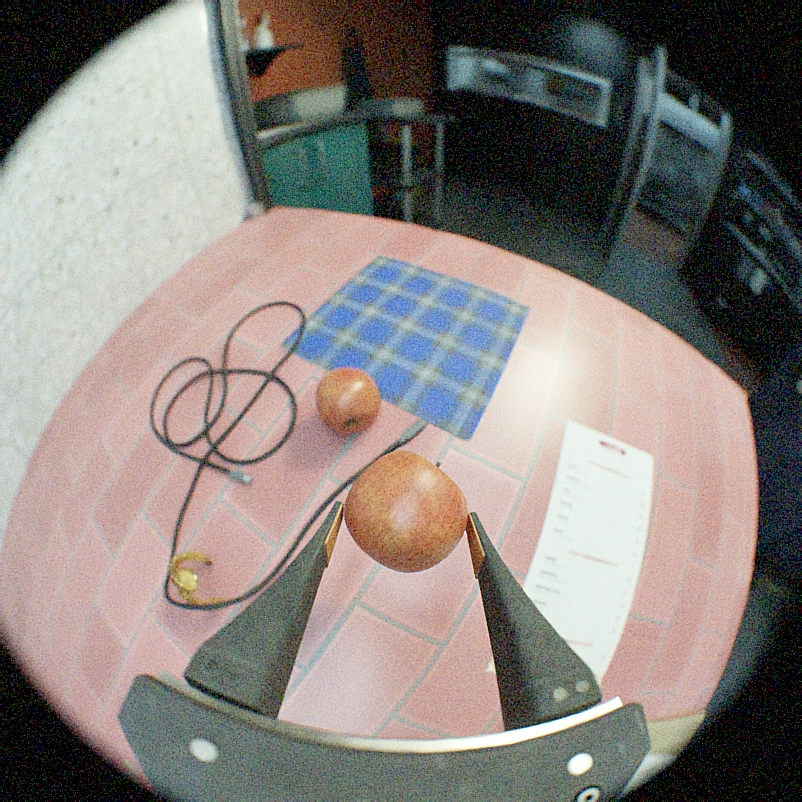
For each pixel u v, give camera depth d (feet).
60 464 0.973
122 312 1.534
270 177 2.471
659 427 0.977
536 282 1.473
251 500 0.923
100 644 0.517
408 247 1.667
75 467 0.970
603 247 6.423
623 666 0.506
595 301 1.402
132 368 1.295
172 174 1.310
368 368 1.183
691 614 0.519
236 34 0.651
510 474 0.938
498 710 0.520
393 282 1.470
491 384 1.122
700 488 0.798
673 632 0.509
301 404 1.115
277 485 0.951
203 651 0.166
